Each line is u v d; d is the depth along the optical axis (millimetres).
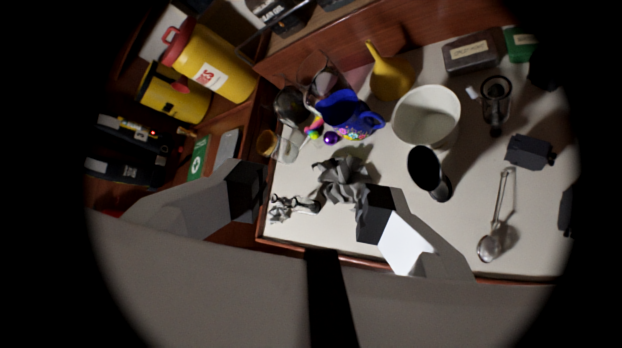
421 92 432
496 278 344
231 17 741
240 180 71
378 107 579
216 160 816
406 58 566
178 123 1150
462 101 454
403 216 69
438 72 503
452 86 475
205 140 947
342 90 506
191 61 644
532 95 372
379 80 528
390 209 71
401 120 467
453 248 58
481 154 409
